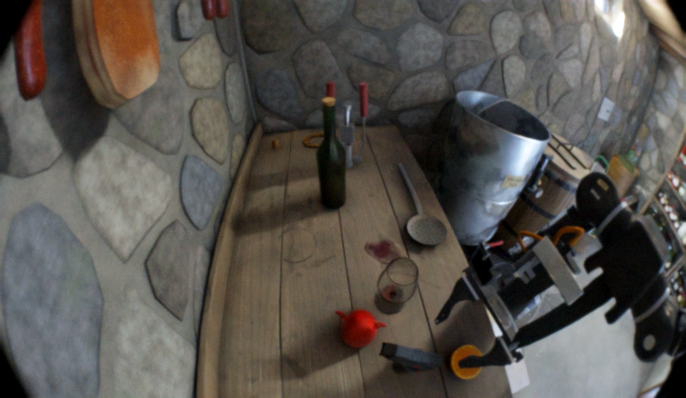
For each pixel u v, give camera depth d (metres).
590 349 0.809
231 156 0.668
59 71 0.069
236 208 0.615
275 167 0.795
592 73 0.767
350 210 0.655
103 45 0.086
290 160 0.823
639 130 1.048
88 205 0.153
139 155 0.257
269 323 0.430
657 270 0.097
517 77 0.864
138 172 0.253
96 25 0.066
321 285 0.498
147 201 0.275
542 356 0.920
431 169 1.278
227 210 0.572
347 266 0.533
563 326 0.317
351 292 0.487
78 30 0.055
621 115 0.991
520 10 0.604
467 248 1.549
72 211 0.127
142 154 0.268
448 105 0.980
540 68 0.813
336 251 0.562
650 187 0.990
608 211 0.229
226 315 0.433
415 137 1.099
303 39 0.721
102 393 0.084
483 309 0.440
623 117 0.995
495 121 0.907
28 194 0.058
